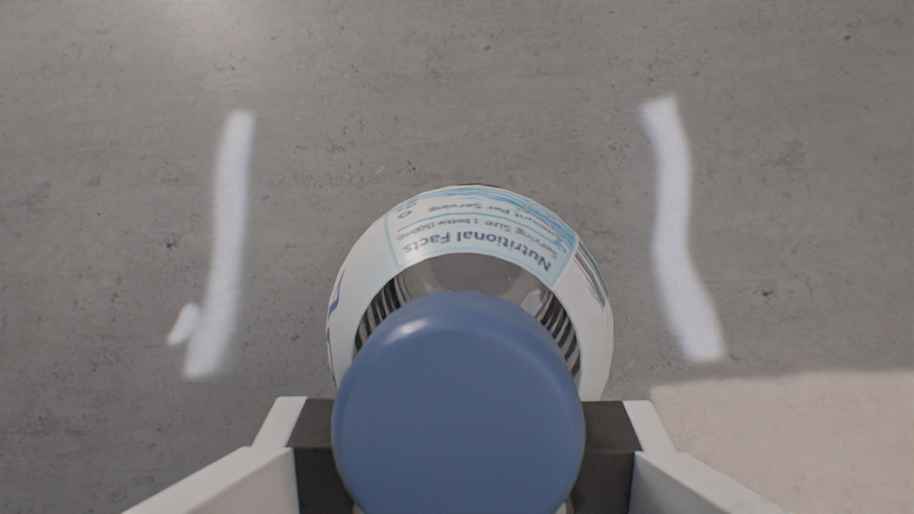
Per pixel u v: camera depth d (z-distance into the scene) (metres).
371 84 0.466
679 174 0.430
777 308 0.398
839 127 0.434
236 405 0.399
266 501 0.093
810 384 0.382
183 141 0.460
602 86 0.454
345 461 0.084
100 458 0.393
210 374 0.406
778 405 0.380
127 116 0.469
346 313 0.123
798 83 0.446
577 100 0.452
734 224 0.416
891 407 0.375
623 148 0.438
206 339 0.413
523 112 0.451
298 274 0.423
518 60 0.465
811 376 0.384
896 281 0.399
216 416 0.397
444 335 0.081
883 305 0.394
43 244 0.441
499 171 0.438
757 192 0.422
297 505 0.100
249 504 0.090
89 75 0.483
